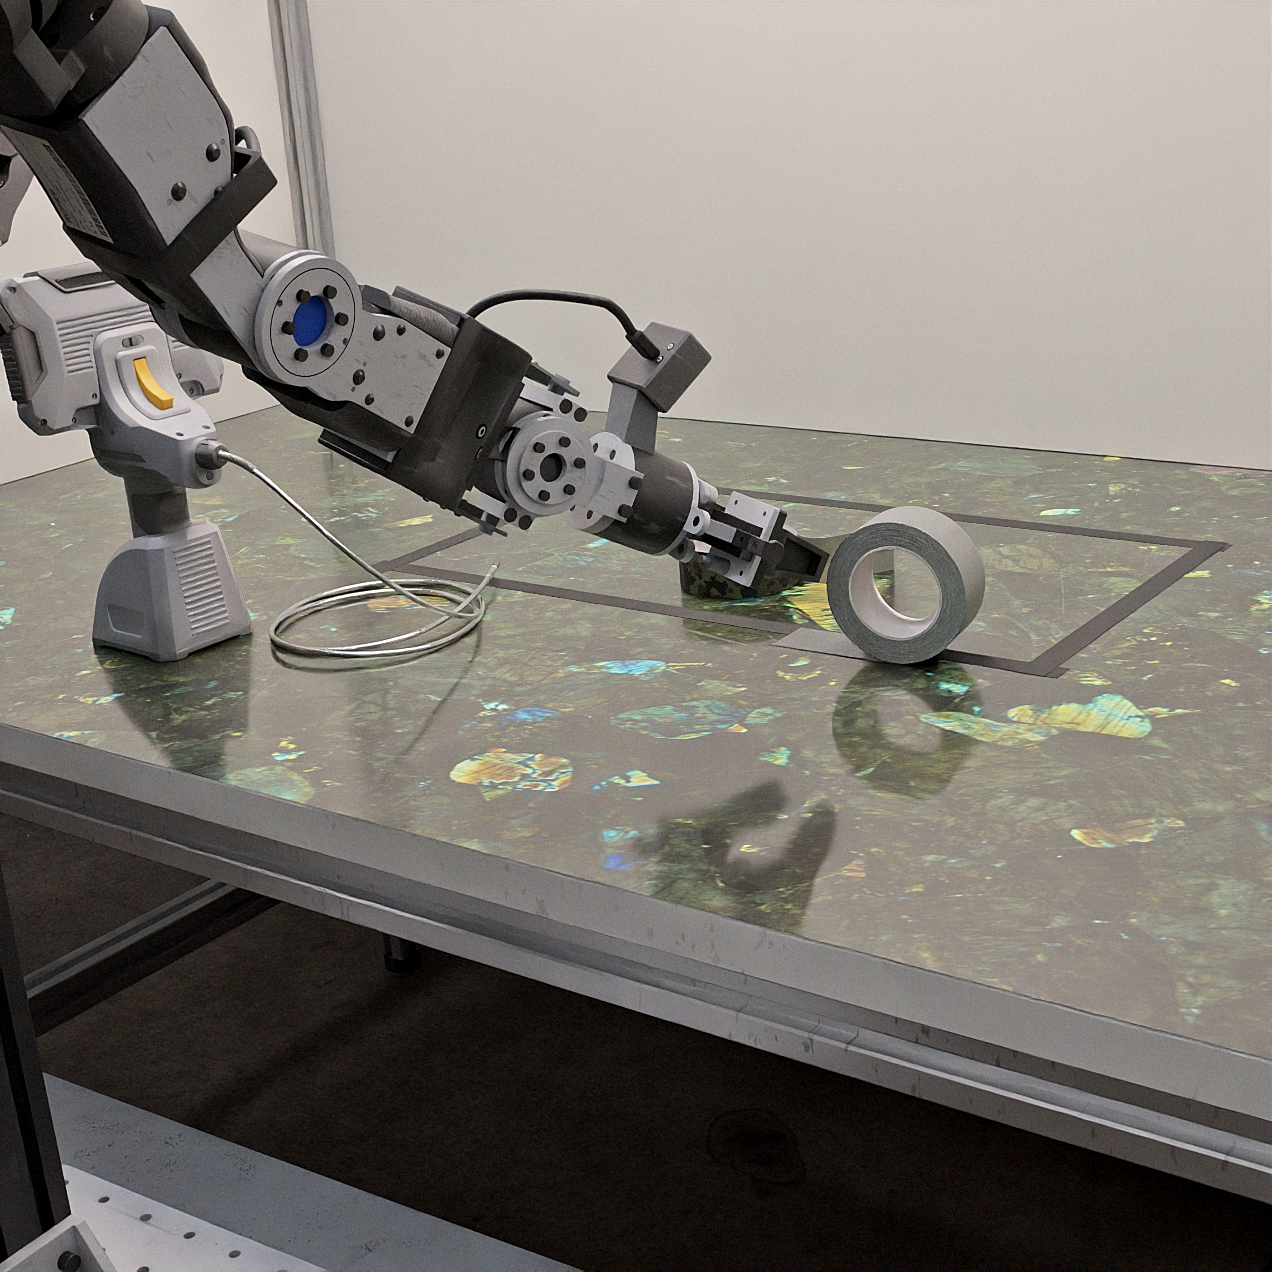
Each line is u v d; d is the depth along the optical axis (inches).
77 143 28.00
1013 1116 32.38
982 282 64.92
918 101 64.28
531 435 38.76
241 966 93.43
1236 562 52.06
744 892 35.24
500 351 36.58
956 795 38.69
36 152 29.16
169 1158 45.00
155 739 44.93
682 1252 69.81
